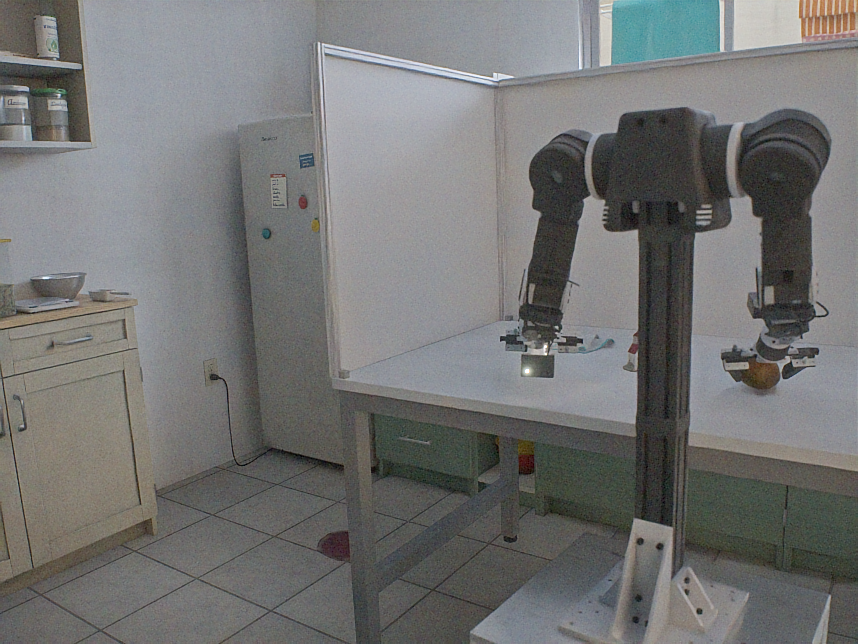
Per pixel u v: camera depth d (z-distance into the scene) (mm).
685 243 999
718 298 1907
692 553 2233
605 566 1282
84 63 2264
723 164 913
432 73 1863
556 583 1234
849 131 1665
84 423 2240
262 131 2888
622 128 975
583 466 2396
